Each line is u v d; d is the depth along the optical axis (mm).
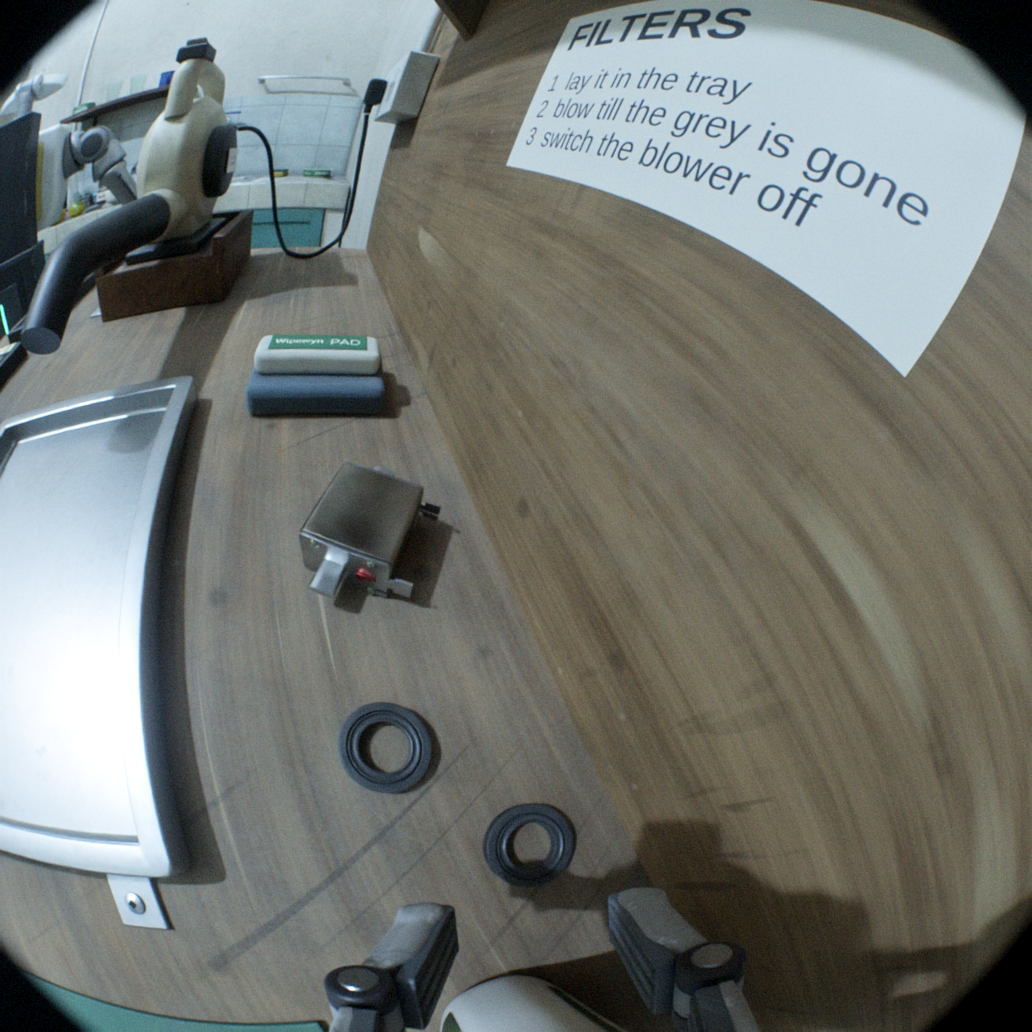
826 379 61
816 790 63
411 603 178
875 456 54
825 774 61
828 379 60
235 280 340
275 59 551
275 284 353
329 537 152
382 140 520
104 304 208
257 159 943
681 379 97
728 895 80
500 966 80
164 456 150
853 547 60
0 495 90
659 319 99
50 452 127
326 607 161
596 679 146
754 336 74
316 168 1013
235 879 74
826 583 67
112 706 87
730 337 80
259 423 214
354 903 86
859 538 59
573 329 133
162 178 160
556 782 143
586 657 151
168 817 71
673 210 82
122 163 293
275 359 205
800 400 68
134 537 120
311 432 225
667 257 90
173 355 226
